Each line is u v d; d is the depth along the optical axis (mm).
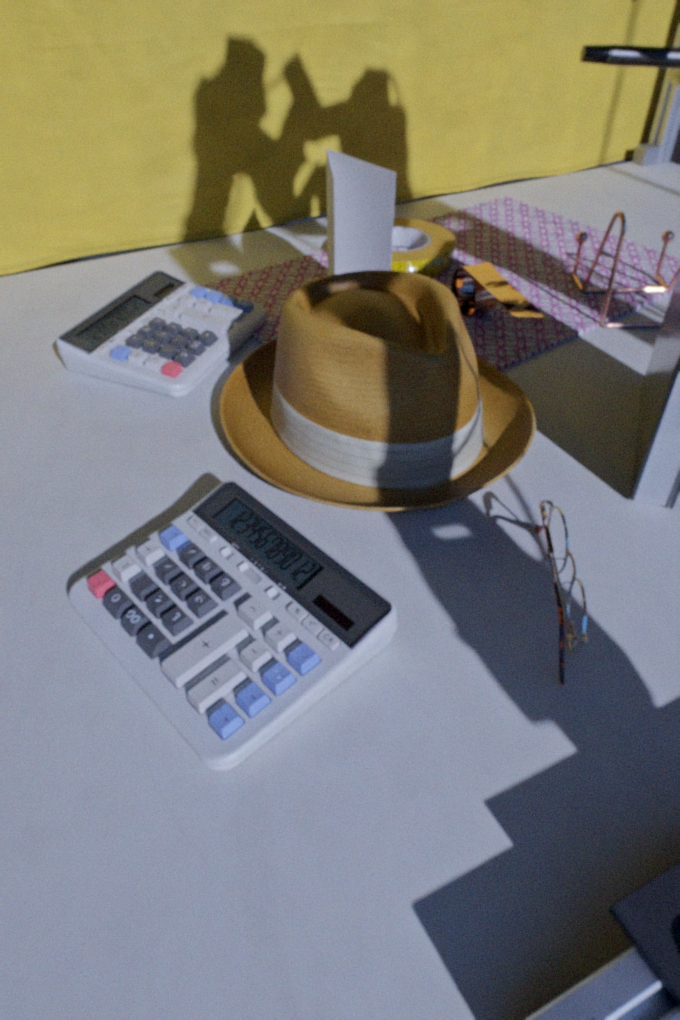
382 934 342
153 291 789
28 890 357
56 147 853
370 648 441
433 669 456
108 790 396
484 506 572
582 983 292
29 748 414
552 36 1053
